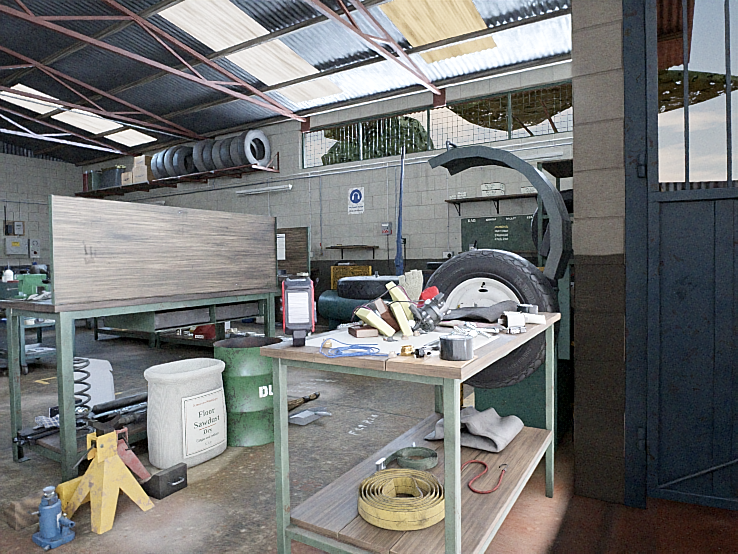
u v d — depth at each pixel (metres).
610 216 1.983
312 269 7.660
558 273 2.327
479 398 2.761
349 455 2.563
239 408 2.694
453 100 6.554
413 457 1.795
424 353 1.146
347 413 3.273
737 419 1.793
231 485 2.230
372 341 1.418
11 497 2.114
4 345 6.203
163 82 6.991
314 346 1.352
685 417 1.868
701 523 1.838
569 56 5.581
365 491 1.476
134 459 2.302
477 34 5.272
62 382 2.213
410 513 1.302
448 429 1.092
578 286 2.054
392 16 5.178
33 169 10.378
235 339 3.044
